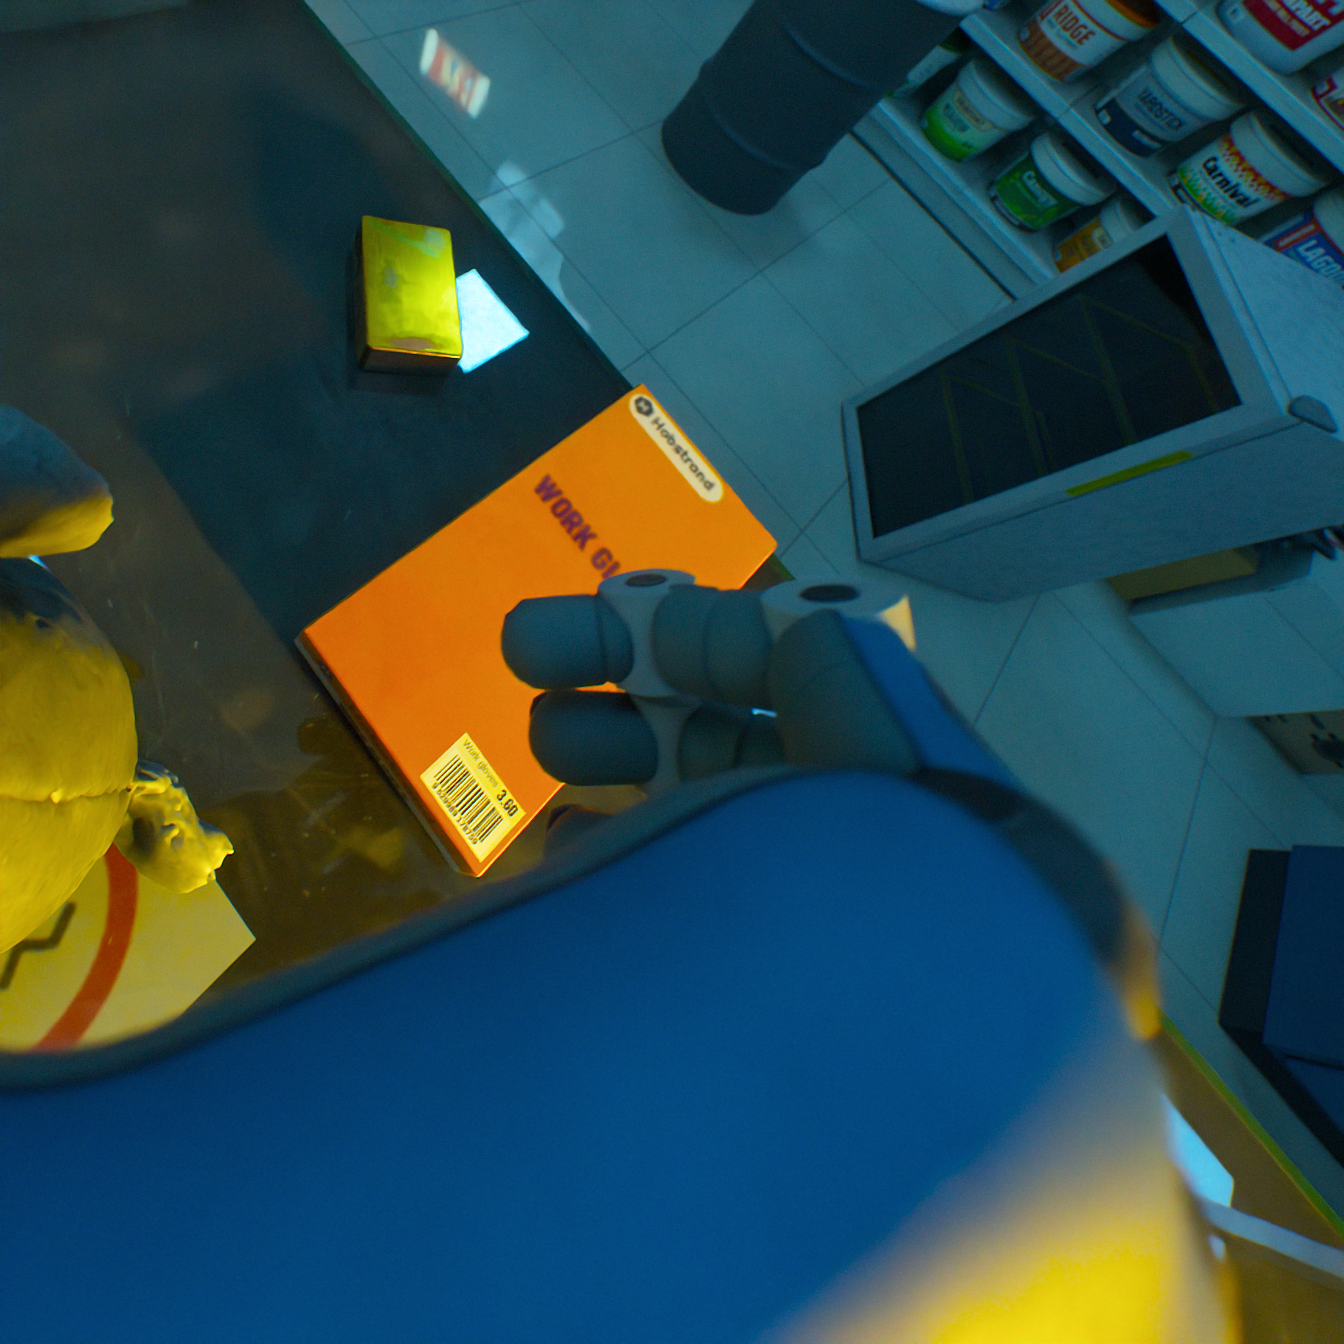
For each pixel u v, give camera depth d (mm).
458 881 318
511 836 296
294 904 295
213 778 304
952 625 1887
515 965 55
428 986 55
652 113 2419
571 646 171
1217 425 1228
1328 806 2085
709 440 1874
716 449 1869
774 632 146
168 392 369
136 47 459
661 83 2515
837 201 2576
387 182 482
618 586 179
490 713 314
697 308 2078
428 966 57
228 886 290
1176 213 1395
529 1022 51
